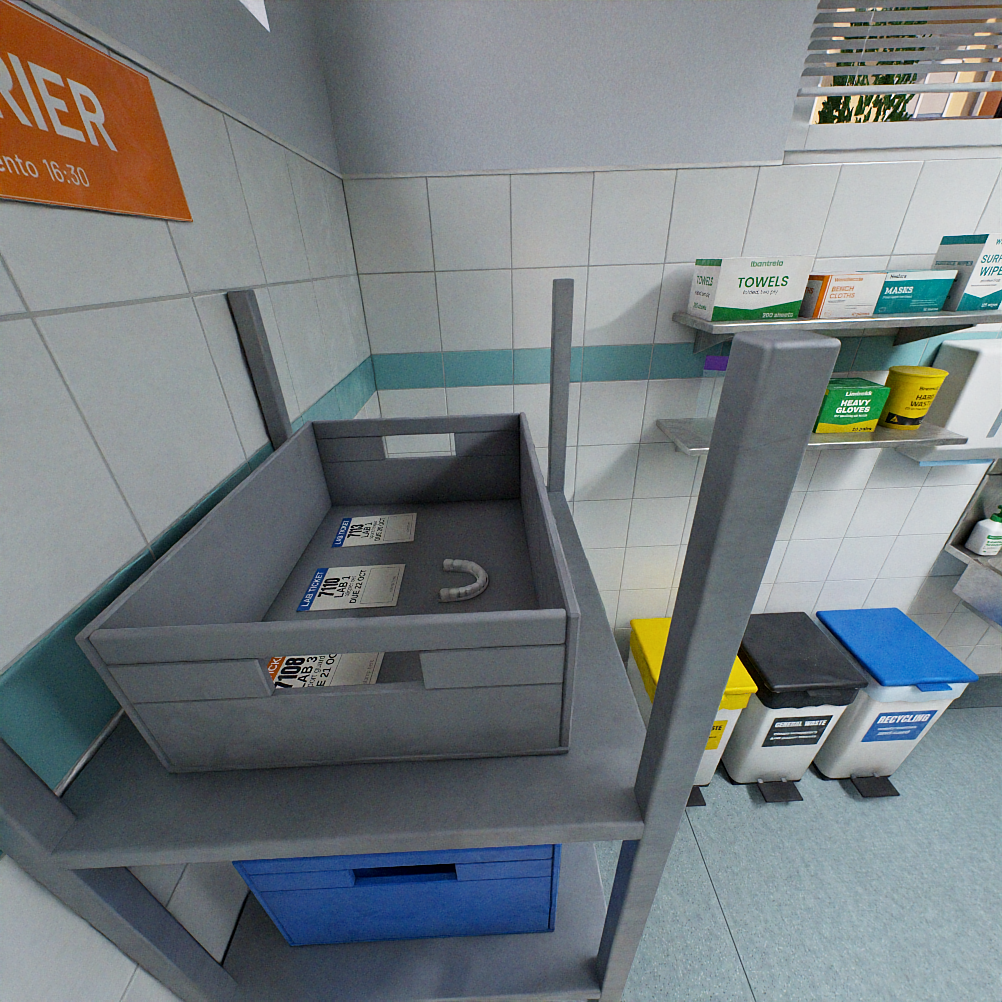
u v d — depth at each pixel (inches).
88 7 14.73
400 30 36.34
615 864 59.75
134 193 16.05
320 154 35.84
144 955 14.46
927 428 48.04
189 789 12.49
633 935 14.99
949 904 55.10
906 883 57.03
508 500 26.13
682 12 36.36
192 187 19.67
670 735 9.49
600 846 61.62
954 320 39.67
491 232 43.53
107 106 15.04
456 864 16.23
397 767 12.86
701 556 7.57
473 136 39.85
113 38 15.60
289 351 28.69
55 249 13.23
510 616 10.35
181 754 12.43
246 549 16.93
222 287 21.60
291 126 30.46
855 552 64.71
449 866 21.66
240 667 10.80
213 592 14.85
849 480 58.69
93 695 13.85
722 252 45.03
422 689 11.46
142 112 16.60
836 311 40.27
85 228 14.26
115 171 15.25
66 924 12.72
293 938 19.07
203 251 20.25
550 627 10.47
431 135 39.72
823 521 61.80
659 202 42.76
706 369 45.47
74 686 13.24
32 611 12.14
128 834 11.54
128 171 15.82
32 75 12.53
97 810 12.08
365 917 18.24
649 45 37.27
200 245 20.05
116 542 14.92
